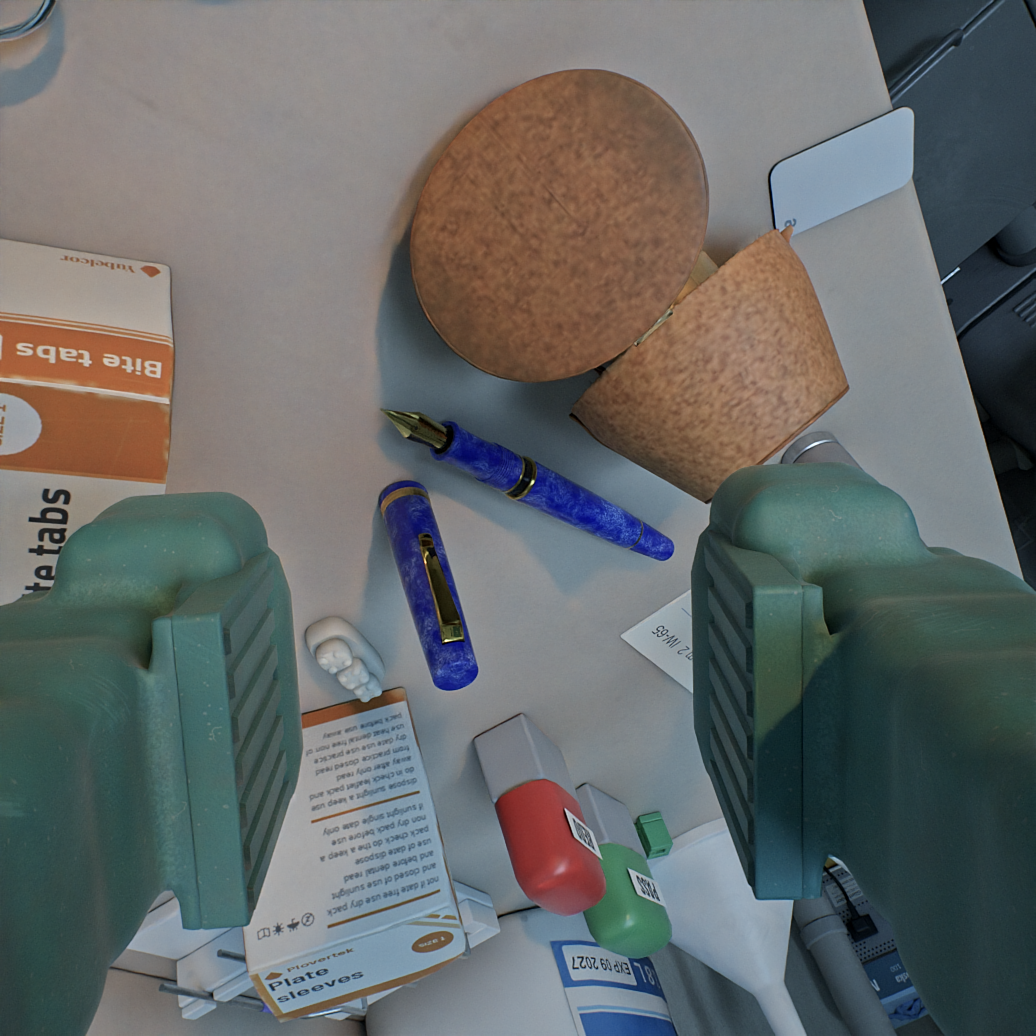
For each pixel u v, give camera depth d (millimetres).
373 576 320
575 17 214
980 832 76
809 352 232
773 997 518
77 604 125
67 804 88
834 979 1018
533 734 398
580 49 219
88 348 194
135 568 128
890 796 98
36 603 127
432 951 326
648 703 425
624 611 373
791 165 254
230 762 113
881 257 287
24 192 207
